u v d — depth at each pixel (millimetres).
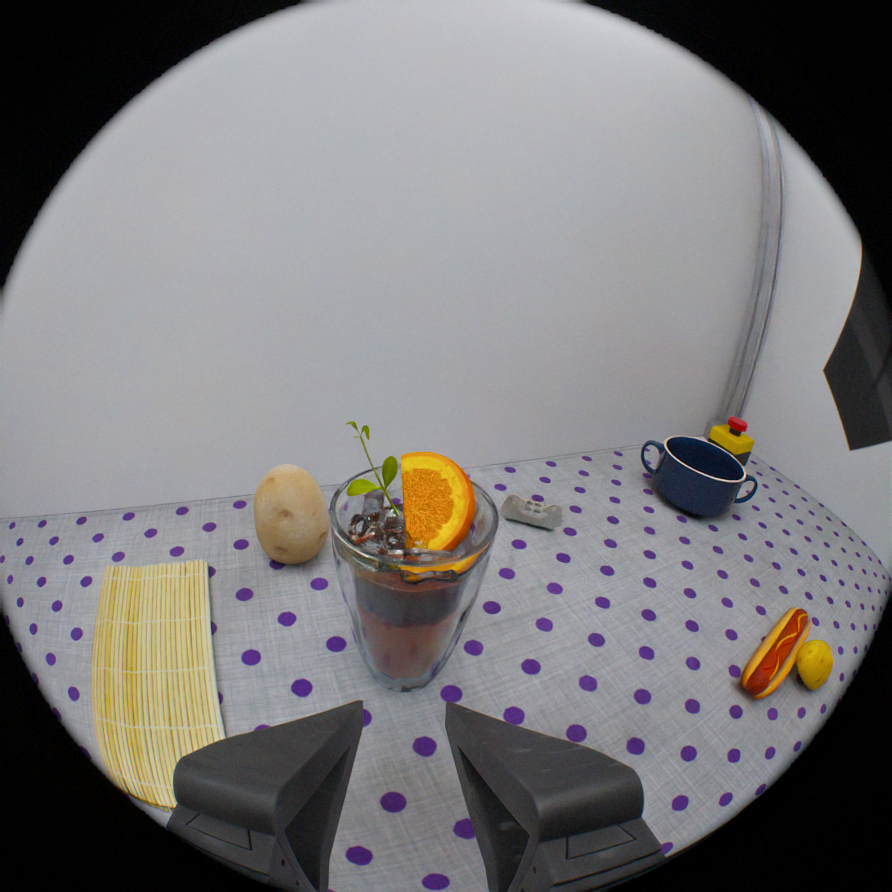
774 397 674
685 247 540
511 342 508
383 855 167
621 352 586
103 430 360
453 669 306
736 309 654
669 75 375
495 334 495
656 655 322
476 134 368
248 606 331
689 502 501
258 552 391
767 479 643
